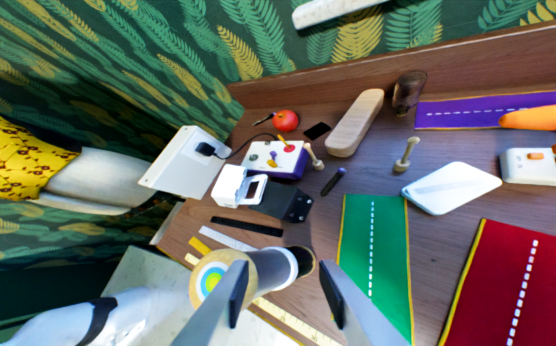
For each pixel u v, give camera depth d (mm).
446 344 192
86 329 428
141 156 1133
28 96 742
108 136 980
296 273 204
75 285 811
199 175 448
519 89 293
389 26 289
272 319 271
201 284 134
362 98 364
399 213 270
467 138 288
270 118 526
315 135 406
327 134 409
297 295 274
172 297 532
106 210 659
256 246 342
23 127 436
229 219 397
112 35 482
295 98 477
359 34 313
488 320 189
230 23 358
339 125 353
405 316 214
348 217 296
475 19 253
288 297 277
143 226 1241
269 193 317
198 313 58
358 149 357
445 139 300
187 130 415
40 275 811
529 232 208
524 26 232
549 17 232
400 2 258
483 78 297
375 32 303
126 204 664
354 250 270
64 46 592
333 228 301
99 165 555
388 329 51
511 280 196
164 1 352
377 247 261
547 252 196
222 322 59
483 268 208
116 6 392
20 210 791
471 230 232
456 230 238
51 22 498
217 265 137
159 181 370
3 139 406
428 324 207
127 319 493
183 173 411
